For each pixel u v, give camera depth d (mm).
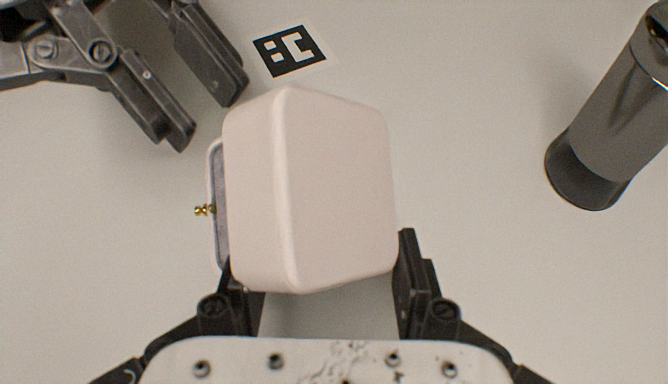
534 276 257
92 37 147
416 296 143
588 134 249
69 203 269
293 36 363
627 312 246
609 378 225
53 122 305
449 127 317
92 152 292
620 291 253
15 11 163
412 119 319
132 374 121
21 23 163
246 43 356
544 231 274
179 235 262
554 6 412
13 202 268
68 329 227
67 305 234
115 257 252
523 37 380
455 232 271
